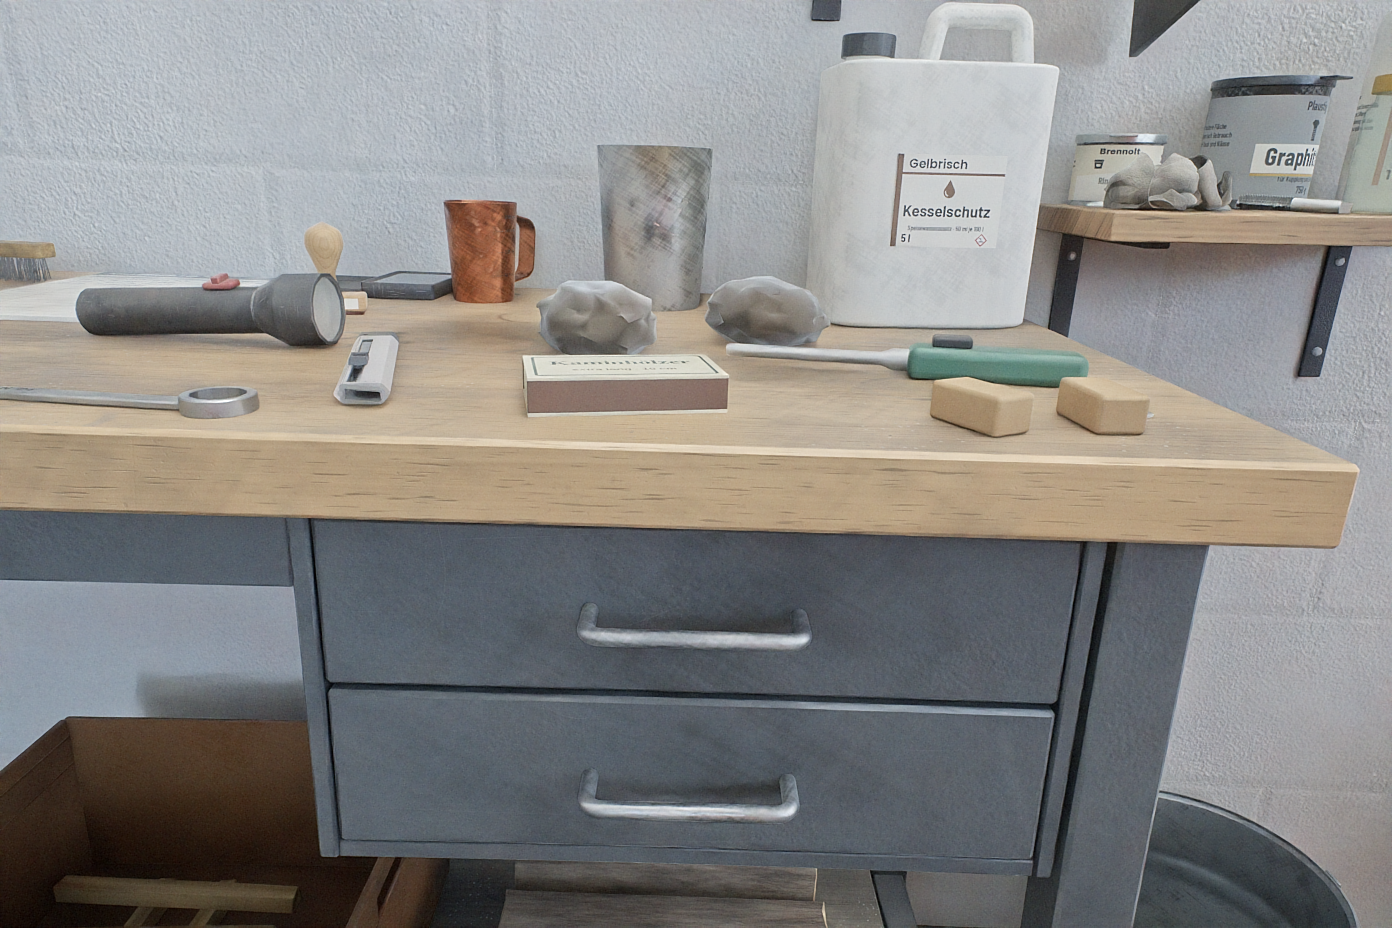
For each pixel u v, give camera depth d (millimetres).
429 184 1044
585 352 665
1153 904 1230
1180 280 1071
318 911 1069
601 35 998
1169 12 899
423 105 1020
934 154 802
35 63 1012
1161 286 1073
